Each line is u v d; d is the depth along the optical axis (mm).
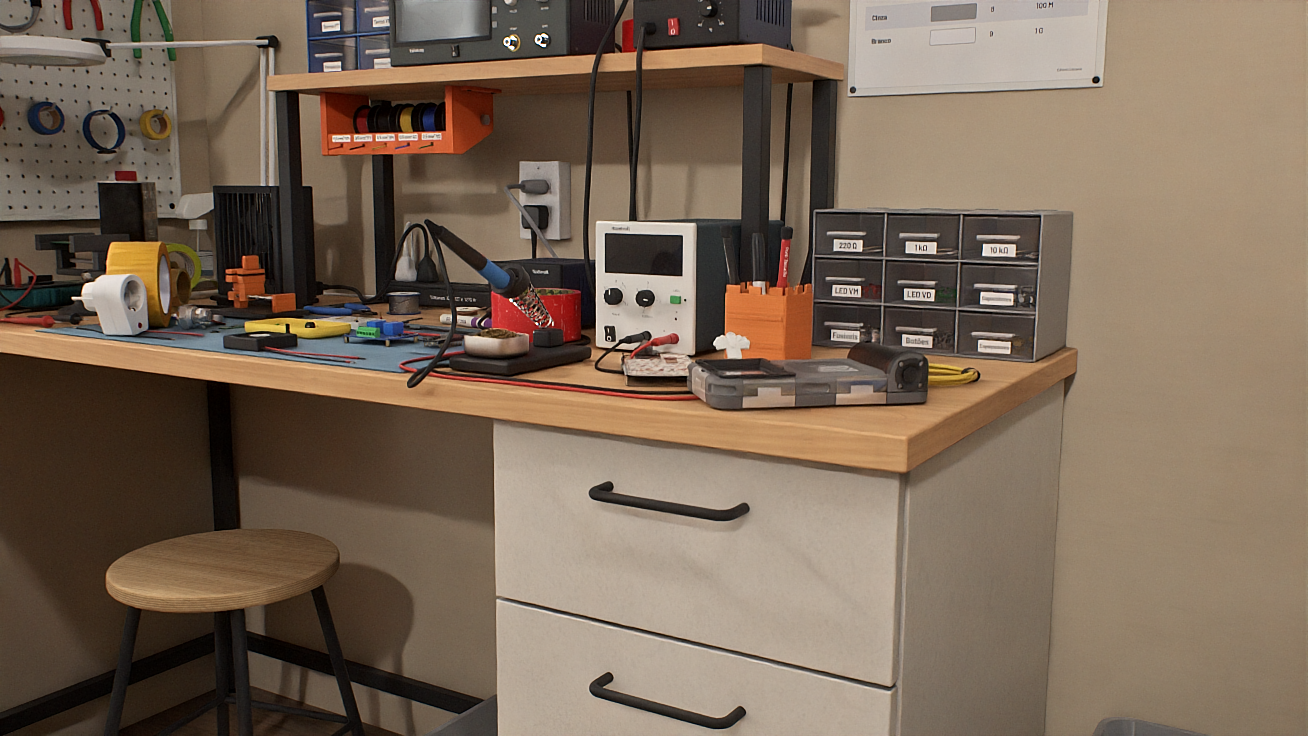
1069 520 1473
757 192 1354
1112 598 1457
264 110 2089
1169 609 1424
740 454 1012
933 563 1027
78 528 2060
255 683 2349
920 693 1026
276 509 2251
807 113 1587
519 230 1864
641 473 1068
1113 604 1458
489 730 1595
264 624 2312
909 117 1515
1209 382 1369
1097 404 1438
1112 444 1434
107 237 1735
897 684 982
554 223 1786
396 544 2095
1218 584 1392
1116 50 1377
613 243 1349
